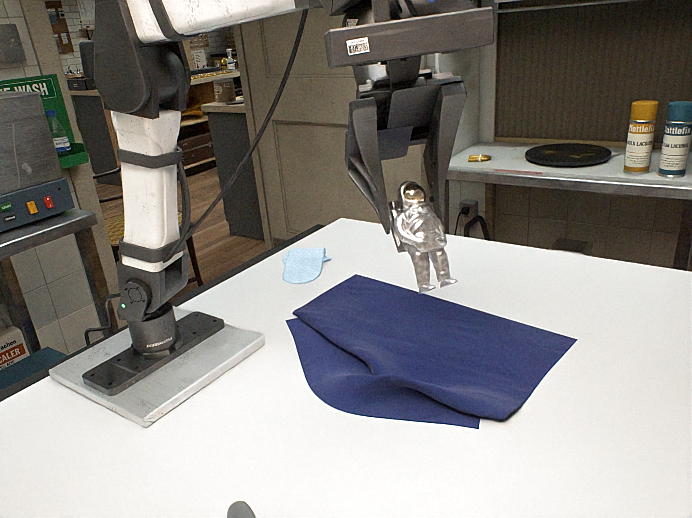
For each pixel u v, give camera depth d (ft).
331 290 3.222
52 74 6.712
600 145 6.470
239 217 12.307
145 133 2.089
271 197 10.078
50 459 2.135
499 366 2.422
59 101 6.825
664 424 2.036
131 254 2.333
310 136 9.018
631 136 5.314
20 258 6.802
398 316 2.886
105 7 1.887
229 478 1.964
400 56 1.389
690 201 5.137
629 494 1.769
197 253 11.800
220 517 1.814
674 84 5.942
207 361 2.563
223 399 2.378
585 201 7.385
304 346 2.698
